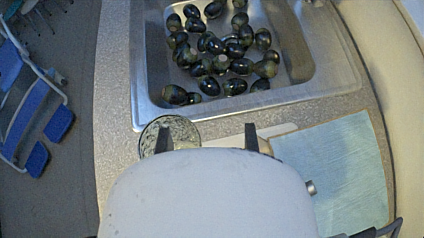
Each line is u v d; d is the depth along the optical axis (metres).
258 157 0.079
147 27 0.613
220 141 0.473
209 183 0.068
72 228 1.322
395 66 0.362
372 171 0.413
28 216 1.366
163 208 0.063
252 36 0.696
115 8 0.628
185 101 0.624
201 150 0.080
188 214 0.061
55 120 1.466
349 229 0.383
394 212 0.381
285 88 0.491
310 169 0.434
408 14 0.238
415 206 0.289
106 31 0.603
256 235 0.056
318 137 0.452
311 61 0.522
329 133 0.452
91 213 1.347
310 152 0.444
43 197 1.409
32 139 1.569
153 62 0.609
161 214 0.062
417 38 0.235
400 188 0.366
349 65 0.491
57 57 1.786
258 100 0.490
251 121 0.480
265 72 0.623
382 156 0.419
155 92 0.579
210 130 0.484
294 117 0.472
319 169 0.432
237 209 0.062
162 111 0.506
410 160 0.332
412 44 0.273
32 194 1.424
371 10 0.389
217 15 0.754
